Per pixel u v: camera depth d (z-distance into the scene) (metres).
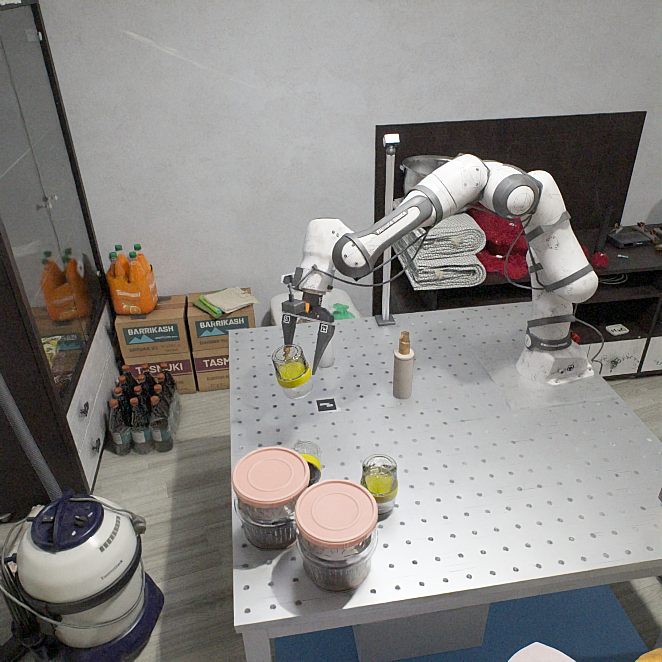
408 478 1.464
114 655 1.742
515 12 2.519
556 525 1.336
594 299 2.695
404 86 2.606
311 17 2.411
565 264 1.539
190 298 2.895
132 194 2.668
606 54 2.668
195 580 2.073
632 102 2.802
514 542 1.299
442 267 2.458
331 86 2.560
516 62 2.626
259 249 2.898
